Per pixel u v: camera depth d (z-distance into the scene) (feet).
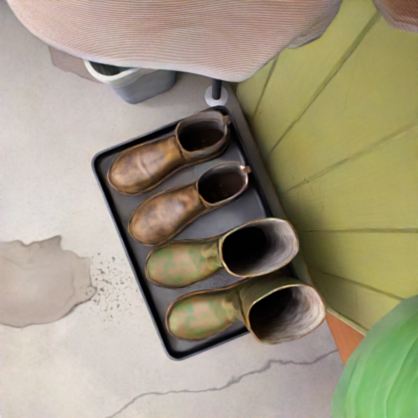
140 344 3.590
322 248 2.825
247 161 3.579
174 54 0.635
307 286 2.538
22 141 3.640
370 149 1.578
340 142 1.806
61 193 3.627
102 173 3.624
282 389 3.584
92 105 3.652
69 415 3.570
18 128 3.643
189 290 3.599
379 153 1.496
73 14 0.520
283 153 2.848
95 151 3.640
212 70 0.689
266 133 3.106
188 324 3.412
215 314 3.361
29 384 3.576
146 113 3.652
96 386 3.578
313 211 2.680
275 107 2.591
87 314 3.596
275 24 0.545
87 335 3.591
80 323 3.594
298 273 3.615
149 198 3.564
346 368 0.445
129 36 0.566
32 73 3.659
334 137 1.850
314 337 3.599
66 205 3.624
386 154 1.449
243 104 3.510
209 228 3.616
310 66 1.797
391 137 1.392
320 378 3.588
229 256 3.502
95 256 3.612
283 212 3.679
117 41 0.583
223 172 3.463
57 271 3.607
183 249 3.417
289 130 2.532
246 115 3.570
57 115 3.649
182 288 3.543
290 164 2.781
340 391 0.429
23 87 3.655
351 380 0.423
